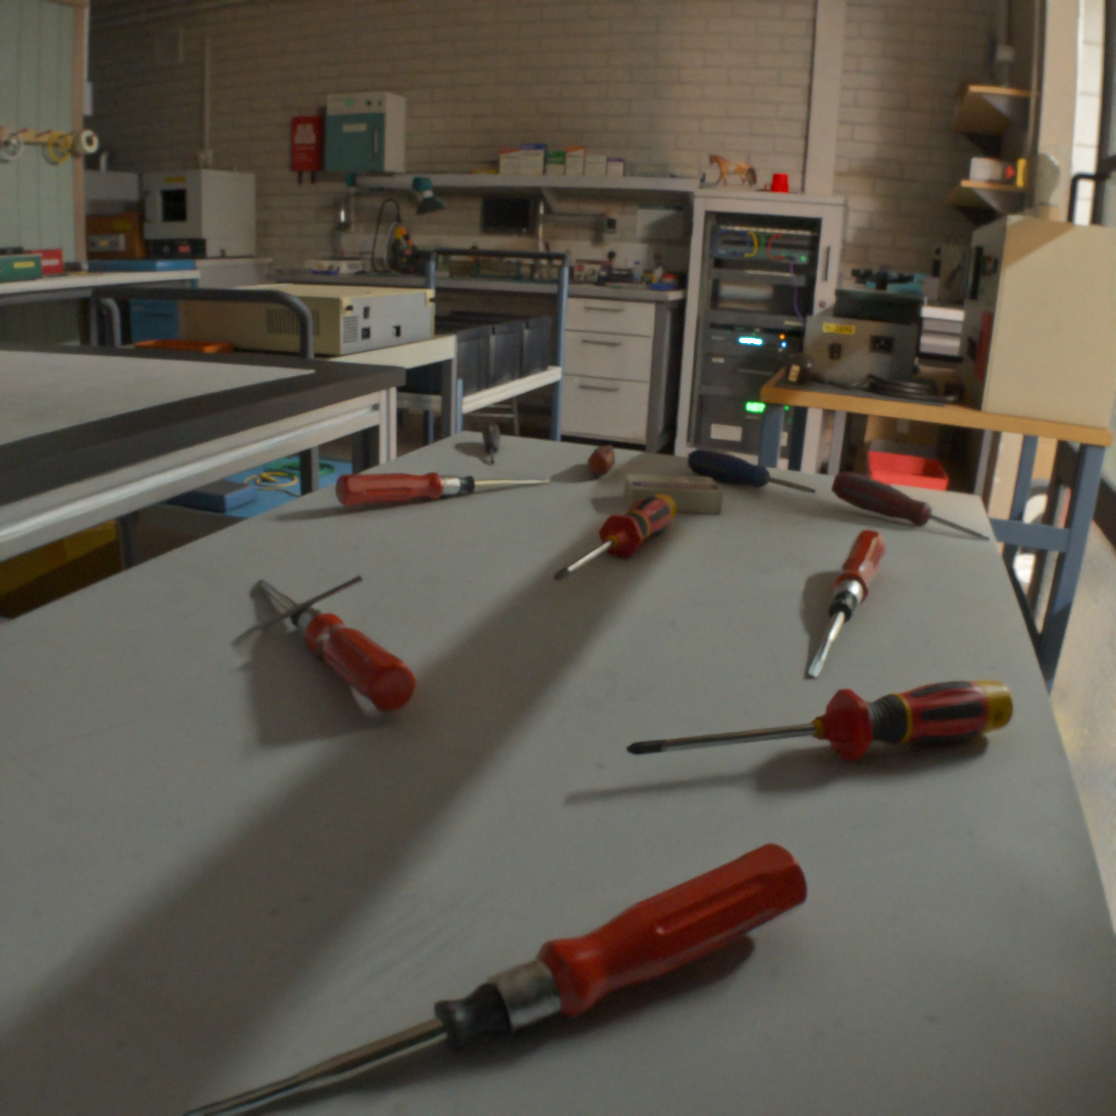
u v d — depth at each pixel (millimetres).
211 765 420
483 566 699
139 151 5046
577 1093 258
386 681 457
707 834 388
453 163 4434
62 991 278
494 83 4245
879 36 3605
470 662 540
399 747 446
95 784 396
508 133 4296
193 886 337
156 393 1019
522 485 933
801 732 440
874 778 433
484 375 2271
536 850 373
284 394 1037
